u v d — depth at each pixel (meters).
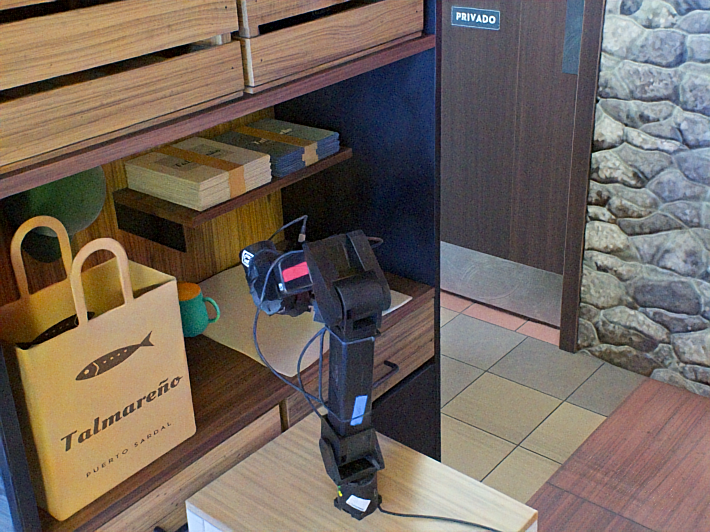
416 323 2.014
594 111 3.045
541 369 3.360
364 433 1.365
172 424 1.544
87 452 1.418
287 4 1.480
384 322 1.914
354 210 2.107
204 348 1.842
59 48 1.192
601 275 3.262
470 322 3.678
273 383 1.719
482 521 1.389
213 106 1.418
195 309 1.850
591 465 2.880
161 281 1.497
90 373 1.383
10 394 1.246
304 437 1.584
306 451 1.550
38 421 1.341
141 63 1.460
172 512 1.557
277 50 1.488
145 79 1.305
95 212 1.686
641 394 3.206
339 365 1.291
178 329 1.496
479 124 3.479
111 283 1.552
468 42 3.382
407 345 2.008
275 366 1.767
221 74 1.413
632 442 2.975
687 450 2.936
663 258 3.092
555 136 3.296
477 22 3.329
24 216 1.636
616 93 2.984
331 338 1.293
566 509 2.710
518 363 3.400
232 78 1.432
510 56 3.294
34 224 1.412
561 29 3.138
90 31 1.220
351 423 1.346
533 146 3.367
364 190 2.064
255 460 1.535
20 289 1.423
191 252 2.063
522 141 3.388
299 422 1.623
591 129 3.069
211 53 1.387
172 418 1.540
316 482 1.479
